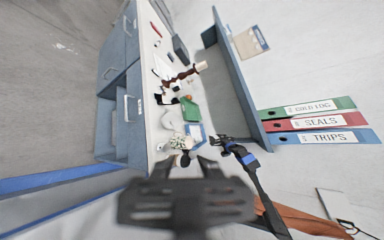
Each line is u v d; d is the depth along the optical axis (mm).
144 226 80
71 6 903
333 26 557
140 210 81
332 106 356
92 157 744
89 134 766
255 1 808
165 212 82
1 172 452
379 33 473
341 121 341
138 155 361
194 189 84
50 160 577
